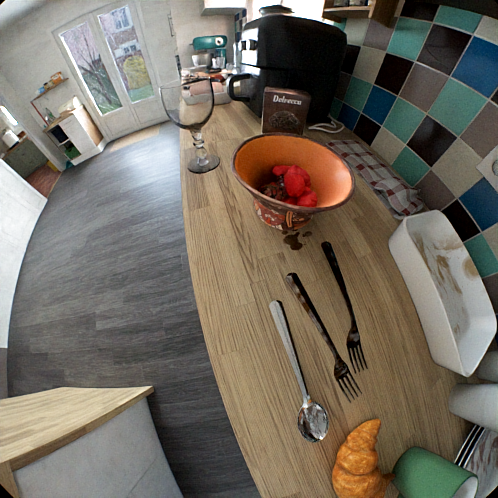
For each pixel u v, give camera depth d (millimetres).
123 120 2137
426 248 233
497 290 137
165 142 2044
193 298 1053
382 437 104
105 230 1313
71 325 874
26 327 770
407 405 120
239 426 130
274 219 231
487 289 160
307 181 211
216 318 193
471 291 159
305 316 194
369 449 83
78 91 1302
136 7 724
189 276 1125
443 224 214
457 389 108
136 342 887
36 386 541
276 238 247
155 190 1541
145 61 1459
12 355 588
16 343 662
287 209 162
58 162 1849
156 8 841
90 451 208
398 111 271
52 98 1120
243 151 210
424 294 165
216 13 646
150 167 1749
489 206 143
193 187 299
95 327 899
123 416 450
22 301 882
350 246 241
